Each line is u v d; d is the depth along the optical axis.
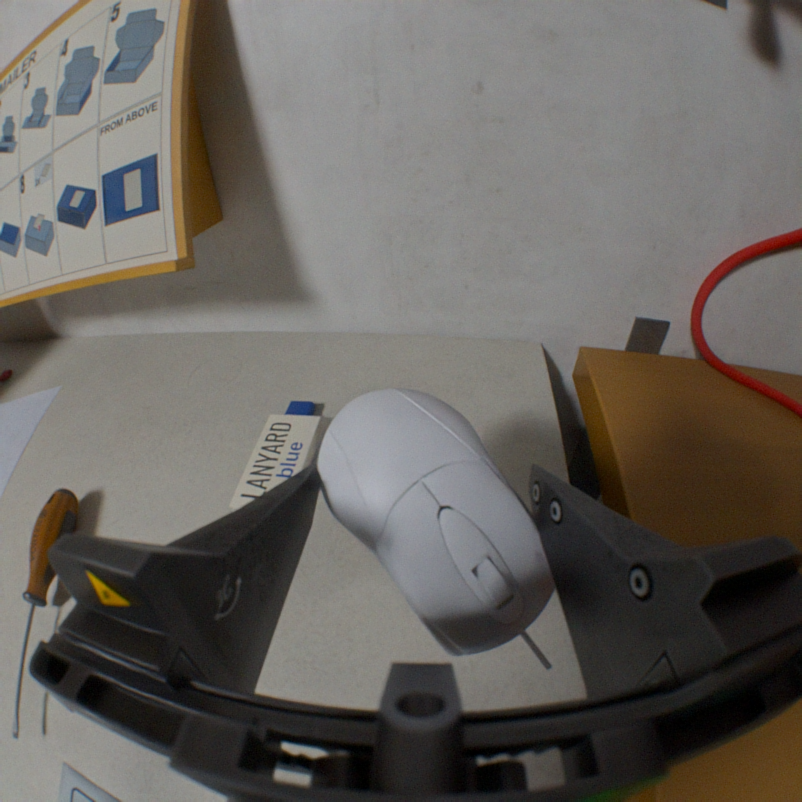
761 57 0.119
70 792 0.075
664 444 0.245
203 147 0.259
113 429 0.291
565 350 0.359
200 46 0.196
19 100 0.176
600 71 0.182
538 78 0.198
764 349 0.297
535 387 0.302
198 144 0.251
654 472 0.228
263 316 0.390
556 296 0.321
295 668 0.155
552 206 0.266
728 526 0.186
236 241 0.330
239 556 0.077
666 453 0.239
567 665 0.147
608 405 0.280
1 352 0.470
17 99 0.175
